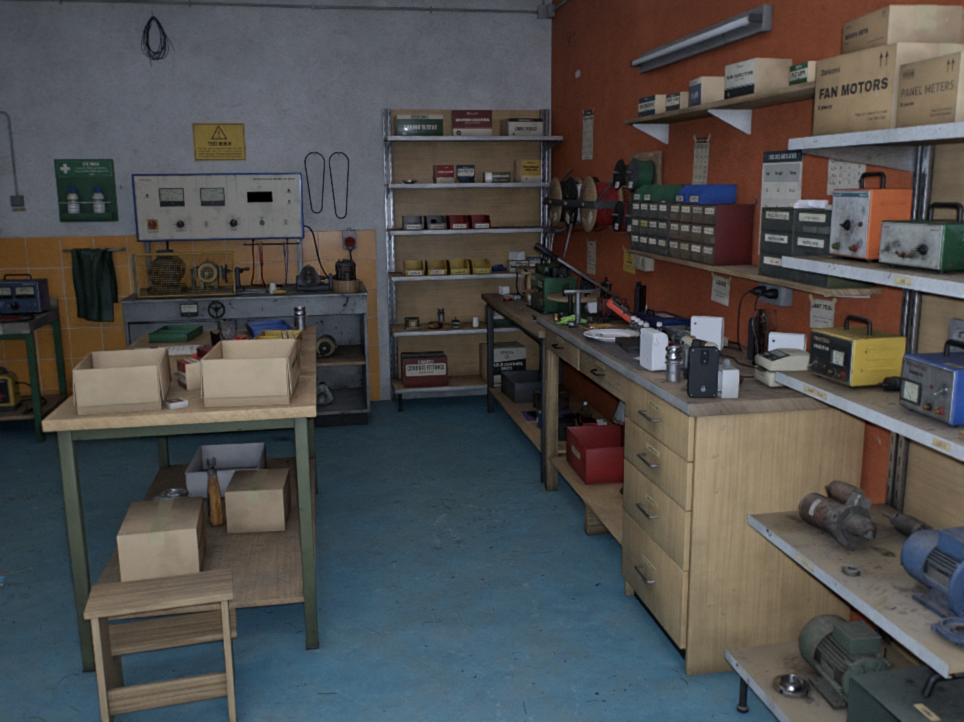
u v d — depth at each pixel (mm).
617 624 3024
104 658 2345
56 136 5512
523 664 2779
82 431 2619
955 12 1932
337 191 5893
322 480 4536
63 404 2753
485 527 3892
